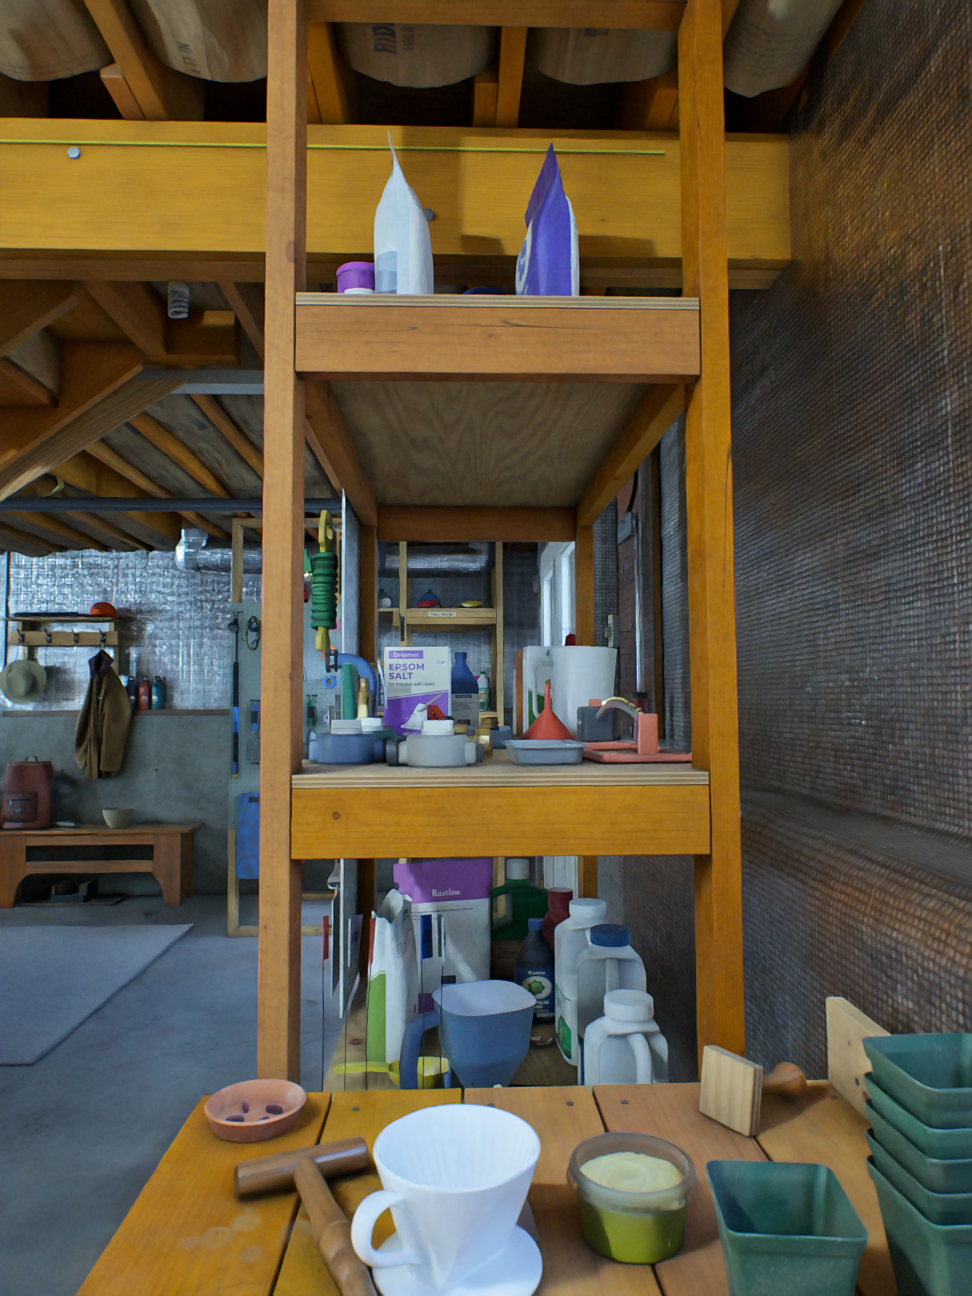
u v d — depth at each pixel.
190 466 3.766
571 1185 0.731
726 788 1.110
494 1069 1.352
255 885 5.695
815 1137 0.808
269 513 1.109
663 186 1.539
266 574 1.104
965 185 1.011
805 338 1.476
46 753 5.694
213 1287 0.607
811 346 1.450
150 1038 3.265
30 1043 3.207
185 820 5.703
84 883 5.503
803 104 1.483
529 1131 0.643
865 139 1.265
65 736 5.706
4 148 1.497
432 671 1.968
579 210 1.530
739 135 1.550
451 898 1.943
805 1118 0.845
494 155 1.530
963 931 0.767
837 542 1.352
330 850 1.087
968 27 1.002
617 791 1.105
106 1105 2.726
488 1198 0.571
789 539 1.546
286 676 1.097
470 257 1.528
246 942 4.553
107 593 5.887
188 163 1.508
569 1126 0.832
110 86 1.431
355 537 2.153
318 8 1.218
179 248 1.498
